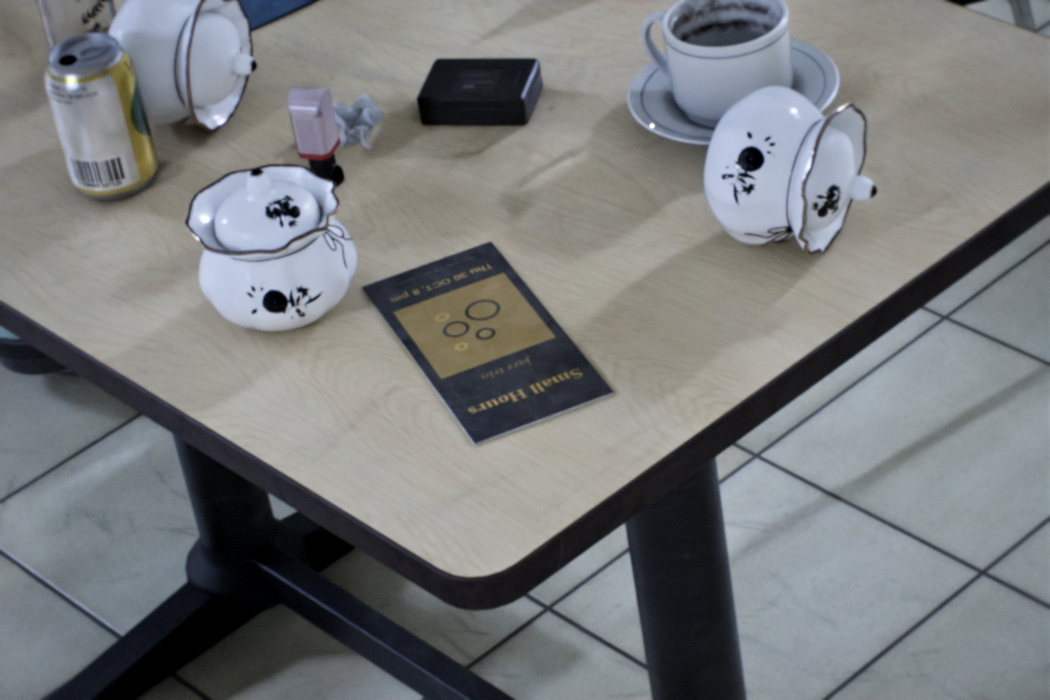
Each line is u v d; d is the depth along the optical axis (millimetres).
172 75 2156
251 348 1964
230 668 2822
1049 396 2985
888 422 2988
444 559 1753
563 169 2091
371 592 2885
